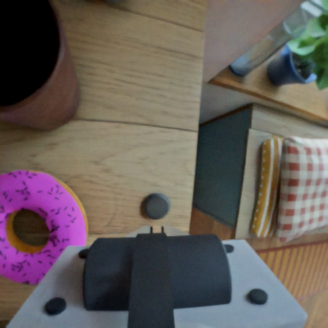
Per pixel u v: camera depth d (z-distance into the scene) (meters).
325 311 1.963
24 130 0.155
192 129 0.198
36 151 0.162
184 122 0.194
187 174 0.208
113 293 0.051
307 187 0.565
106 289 0.051
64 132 0.165
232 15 0.260
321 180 0.561
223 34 0.307
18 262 0.148
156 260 0.053
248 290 0.059
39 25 0.102
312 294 1.759
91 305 0.051
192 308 0.053
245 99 0.611
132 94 0.174
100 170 0.182
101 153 0.179
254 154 0.657
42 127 0.140
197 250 0.059
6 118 0.095
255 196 0.698
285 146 0.541
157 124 0.187
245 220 0.709
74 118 0.165
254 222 0.692
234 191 0.736
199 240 0.063
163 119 0.187
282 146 0.553
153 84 0.176
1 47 0.112
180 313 0.051
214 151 0.884
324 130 0.732
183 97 0.187
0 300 0.180
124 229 0.202
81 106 0.164
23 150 0.158
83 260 0.075
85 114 0.167
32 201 0.141
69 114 0.149
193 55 0.179
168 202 0.201
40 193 0.141
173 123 0.191
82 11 0.144
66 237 0.155
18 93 0.142
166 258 0.054
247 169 0.662
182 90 0.185
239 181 0.705
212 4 0.244
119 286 0.052
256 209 0.693
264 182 0.655
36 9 0.089
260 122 0.636
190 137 0.199
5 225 0.147
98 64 0.159
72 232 0.156
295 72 0.440
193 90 0.188
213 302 0.053
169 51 0.172
